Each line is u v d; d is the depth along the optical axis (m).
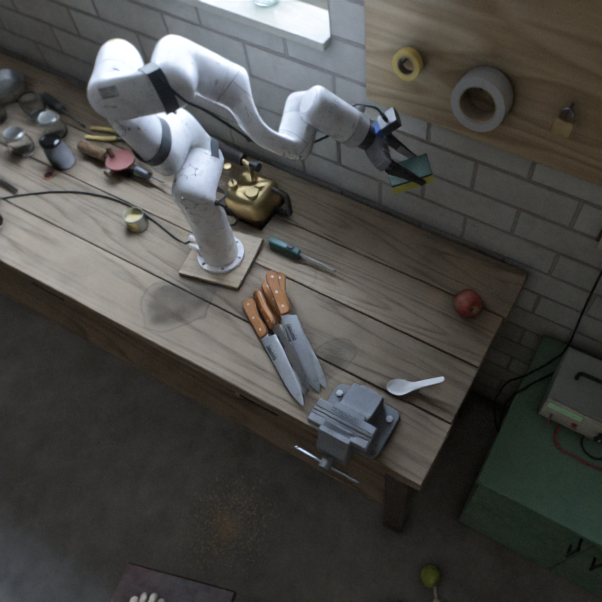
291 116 1.181
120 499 2.124
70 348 2.440
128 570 1.586
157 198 1.698
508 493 1.522
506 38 1.070
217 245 1.470
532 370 1.702
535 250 1.506
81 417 2.285
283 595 1.962
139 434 2.250
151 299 1.521
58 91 1.938
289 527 2.073
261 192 1.581
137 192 1.710
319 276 1.558
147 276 1.558
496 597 1.957
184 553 2.030
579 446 1.586
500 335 1.910
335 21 1.253
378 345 1.451
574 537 1.541
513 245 1.533
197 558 2.021
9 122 1.862
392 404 1.371
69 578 1.989
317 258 1.588
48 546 2.042
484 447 2.221
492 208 1.463
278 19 1.324
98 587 1.975
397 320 1.488
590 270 1.463
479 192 1.442
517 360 1.980
